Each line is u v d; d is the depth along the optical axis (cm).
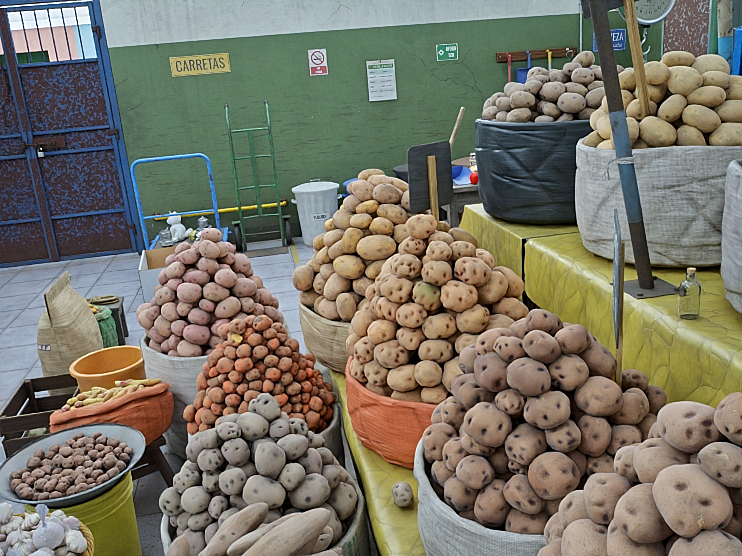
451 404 129.8
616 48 635.3
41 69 556.7
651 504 68.8
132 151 585.0
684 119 153.0
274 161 575.0
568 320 172.9
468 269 157.8
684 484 65.7
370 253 209.3
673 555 64.0
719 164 148.1
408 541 141.5
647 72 159.9
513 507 112.9
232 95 586.7
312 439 158.9
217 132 593.3
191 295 247.9
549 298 186.7
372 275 210.3
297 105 598.9
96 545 191.1
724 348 117.7
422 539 130.2
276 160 609.3
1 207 581.7
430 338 159.0
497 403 116.7
